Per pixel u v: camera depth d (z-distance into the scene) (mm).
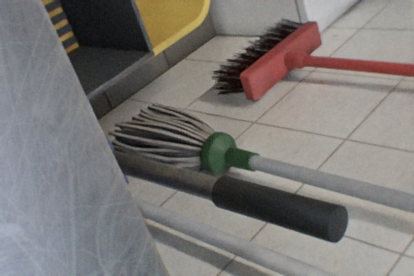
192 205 932
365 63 1025
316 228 433
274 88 1189
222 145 910
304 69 1220
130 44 840
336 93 1094
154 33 1029
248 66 1176
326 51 1261
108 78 782
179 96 1297
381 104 1014
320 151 950
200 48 1507
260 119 1099
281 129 1045
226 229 855
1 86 211
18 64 214
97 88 765
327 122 1018
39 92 222
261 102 1155
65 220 239
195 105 1234
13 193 221
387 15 1323
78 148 238
